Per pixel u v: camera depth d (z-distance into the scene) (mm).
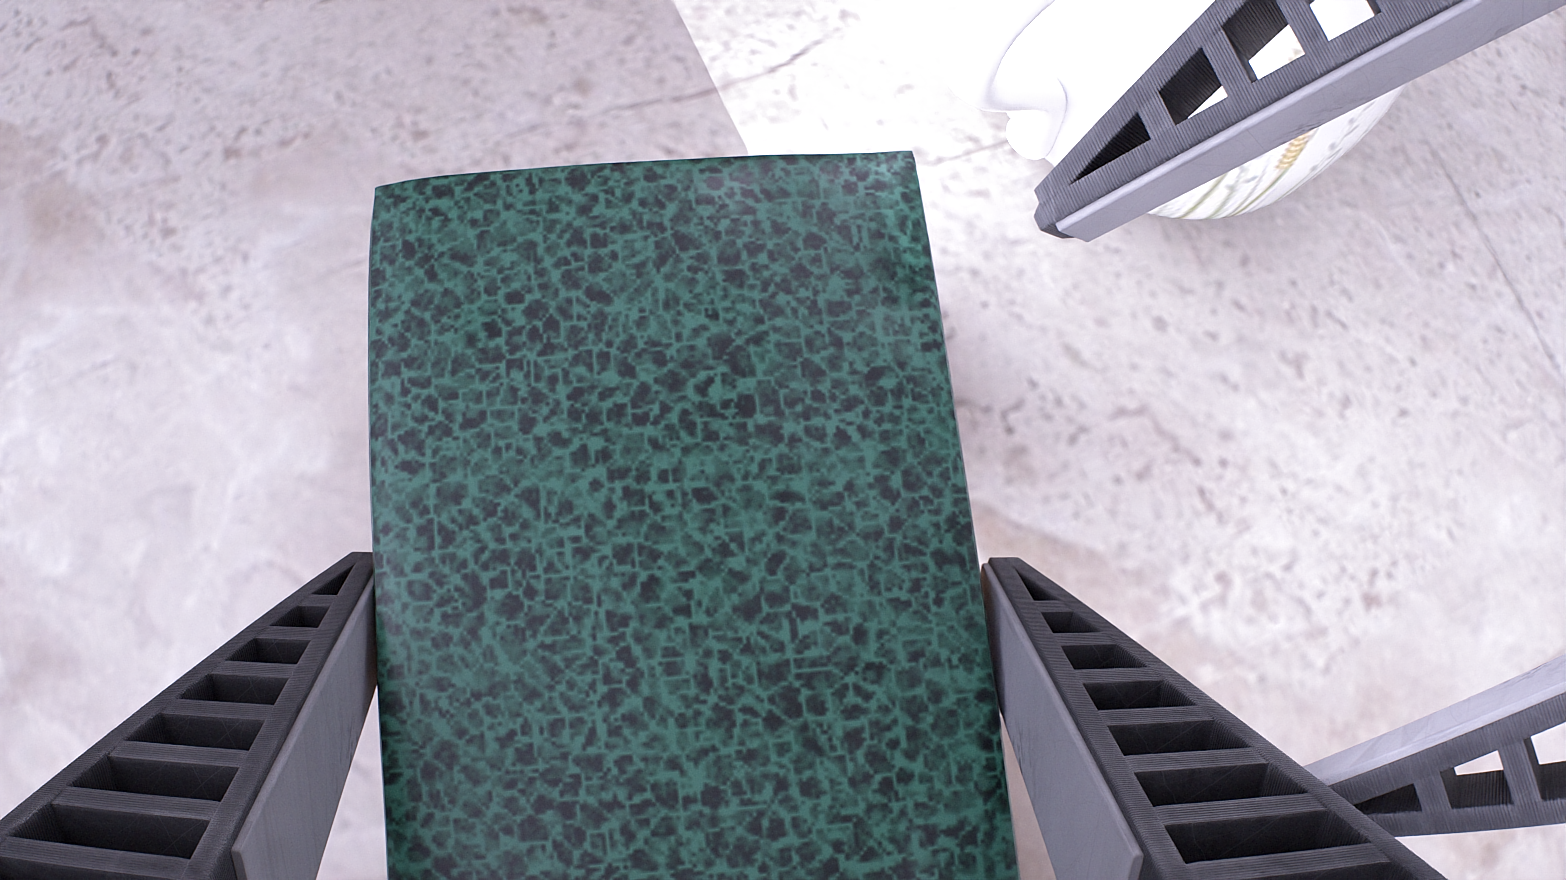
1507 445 237
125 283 223
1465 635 223
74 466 211
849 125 246
